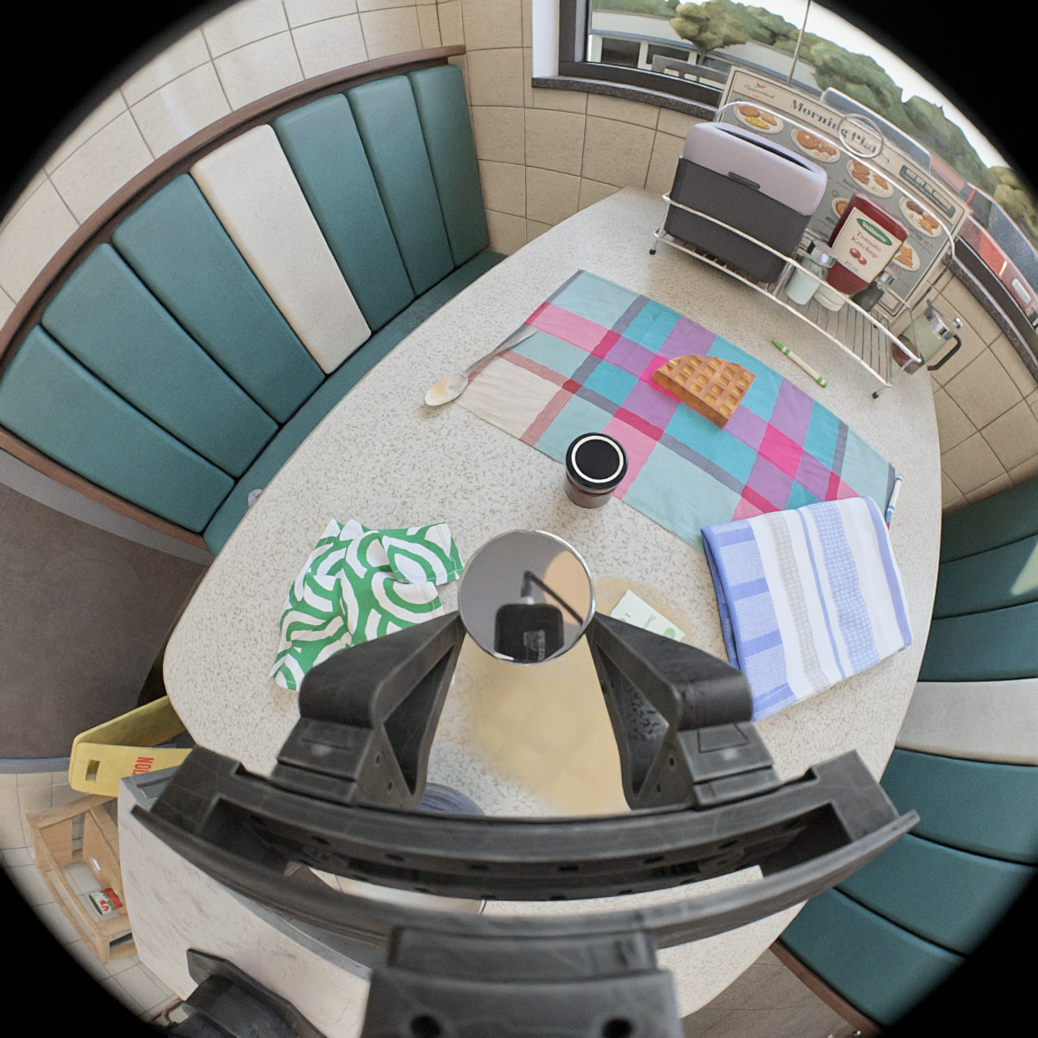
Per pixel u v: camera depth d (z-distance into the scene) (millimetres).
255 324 480
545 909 190
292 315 535
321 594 235
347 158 389
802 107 175
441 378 336
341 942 172
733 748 57
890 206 207
